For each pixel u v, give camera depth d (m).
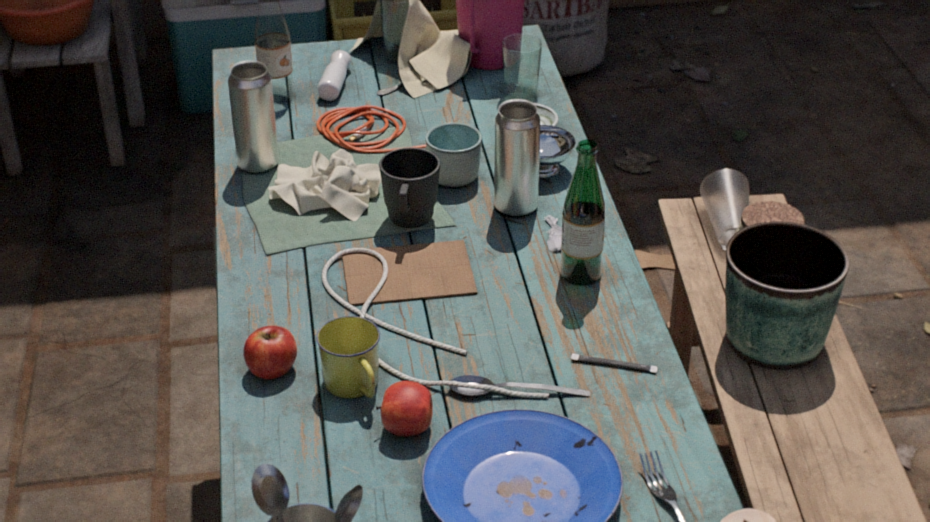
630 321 1.953
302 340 1.930
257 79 2.173
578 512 1.661
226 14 3.696
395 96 2.459
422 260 2.065
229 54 2.591
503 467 1.727
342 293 2.012
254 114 2.196
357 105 2.435
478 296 2.002
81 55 3.449
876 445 2.170
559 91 2.464
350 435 1.778
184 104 3.842
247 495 1.698
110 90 3.518
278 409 1.820
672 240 2.607
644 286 2.015
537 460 1.735
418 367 1.881
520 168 2.100
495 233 2.125
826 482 2.108
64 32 3.474
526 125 2.065
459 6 2.488
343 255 2.078
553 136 2.278
